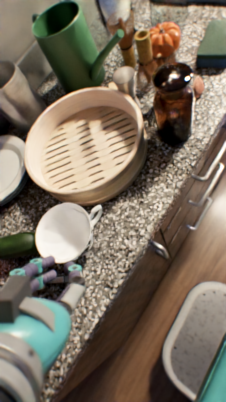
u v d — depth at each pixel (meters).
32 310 0.154
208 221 1.227
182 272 1.170
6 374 0.114
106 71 0.575
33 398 0.121
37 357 0.139
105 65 0.585
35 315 0.153
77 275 0.240
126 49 0.505
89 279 0.387
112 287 0.371
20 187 0.491
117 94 0.447
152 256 0.607
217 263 1.139
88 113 0.513
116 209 0.422
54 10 0.483
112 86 0.526
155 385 1.028
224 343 0.347
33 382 0.125
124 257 0.384
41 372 0.134
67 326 0.170
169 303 1.135
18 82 0.469
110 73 0.568
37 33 0.482
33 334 0.146
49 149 0.507
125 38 0.507
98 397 1.074
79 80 0.521
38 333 0.148
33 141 0.481
